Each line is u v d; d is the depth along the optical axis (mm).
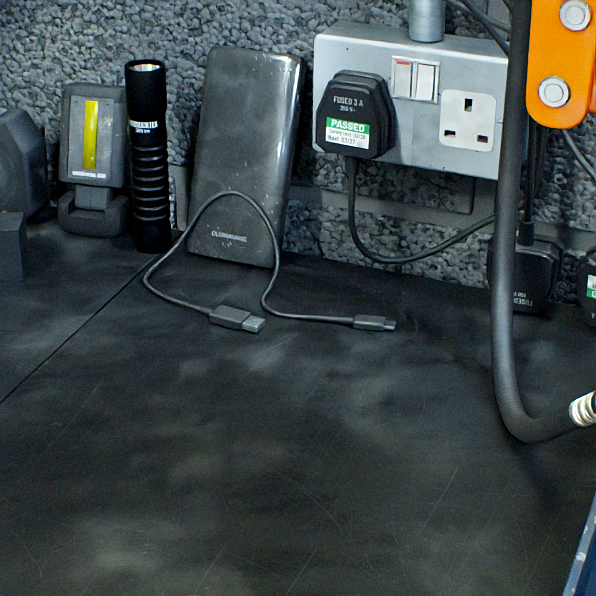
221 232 929
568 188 875
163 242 949
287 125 902
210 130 923
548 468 718
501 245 797
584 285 842
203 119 925
